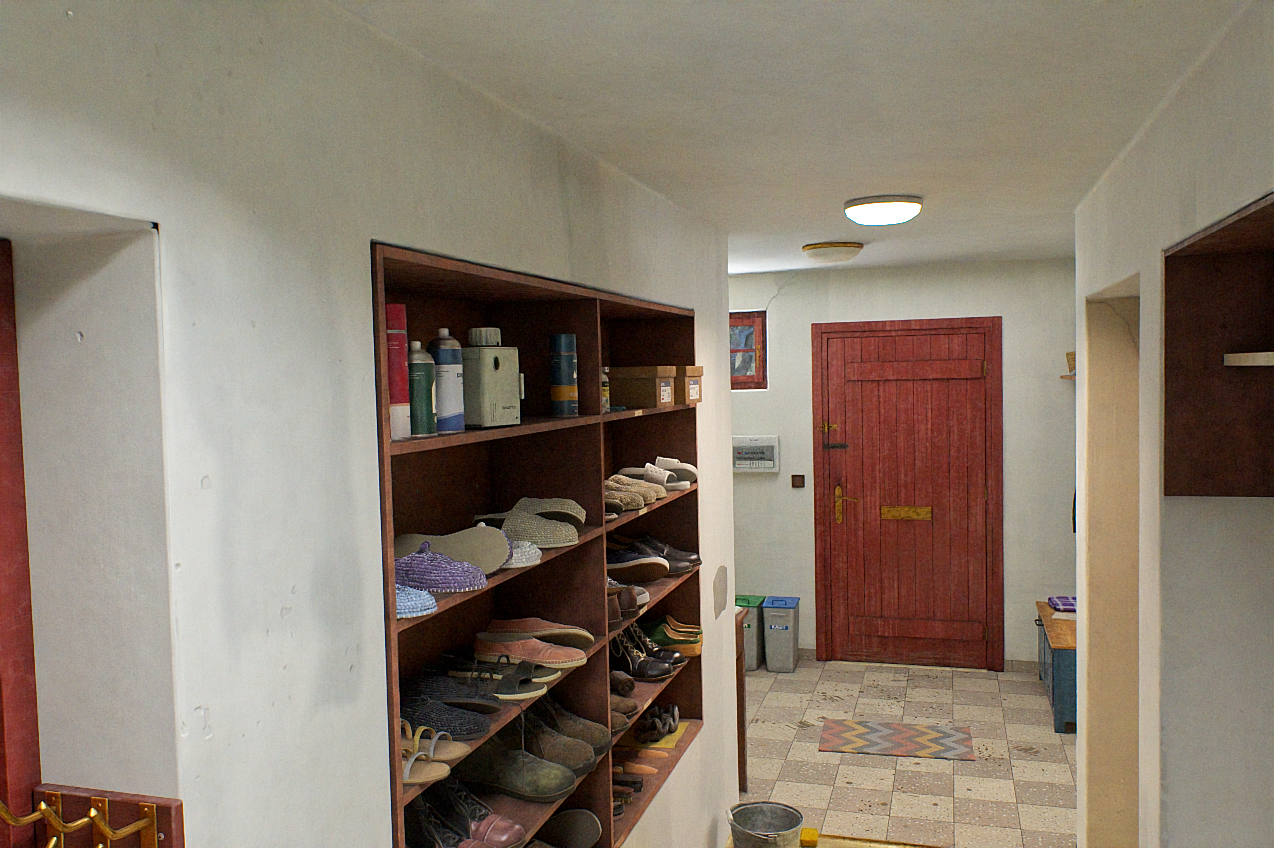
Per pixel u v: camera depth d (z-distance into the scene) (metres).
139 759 1.165
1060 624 5.445
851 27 1.607
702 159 2.565
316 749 1.387
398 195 1.602
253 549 1.266
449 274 1.836
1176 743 2.219
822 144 2.427
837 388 6.328
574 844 2.528
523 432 2.056
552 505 2.287
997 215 3.656
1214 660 2.187
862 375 6.263
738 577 6.584
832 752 4.909
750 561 6.555
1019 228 4.611
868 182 2.941
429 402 1.746
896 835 4.022
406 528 2.201
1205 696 2.196
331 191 1.430
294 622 1.343
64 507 1.177
